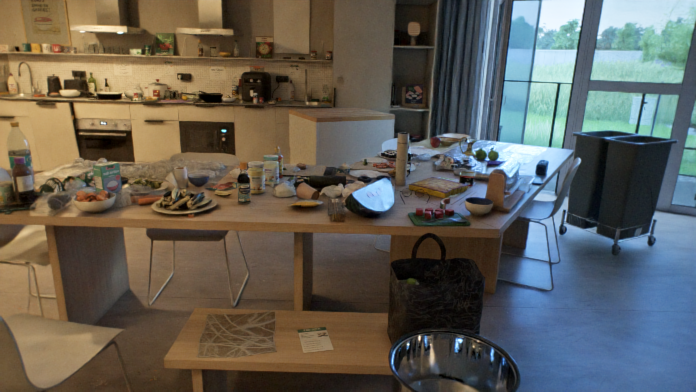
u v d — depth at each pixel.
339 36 4.929
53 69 5.633
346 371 1.592
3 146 5.296
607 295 3.074
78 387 2.111
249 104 5.138
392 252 3.371
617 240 3.663
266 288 3.046
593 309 2.894
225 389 1.961
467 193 2.482
